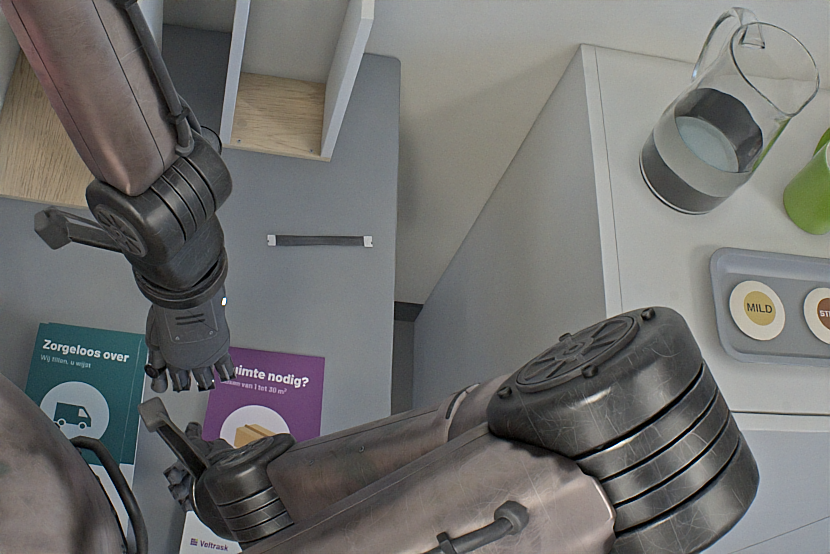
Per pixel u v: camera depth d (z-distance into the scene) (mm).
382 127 1120
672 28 1109
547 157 1205
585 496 353
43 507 585
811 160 1022
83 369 890
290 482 554
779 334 964
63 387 877
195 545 820
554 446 363
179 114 534
